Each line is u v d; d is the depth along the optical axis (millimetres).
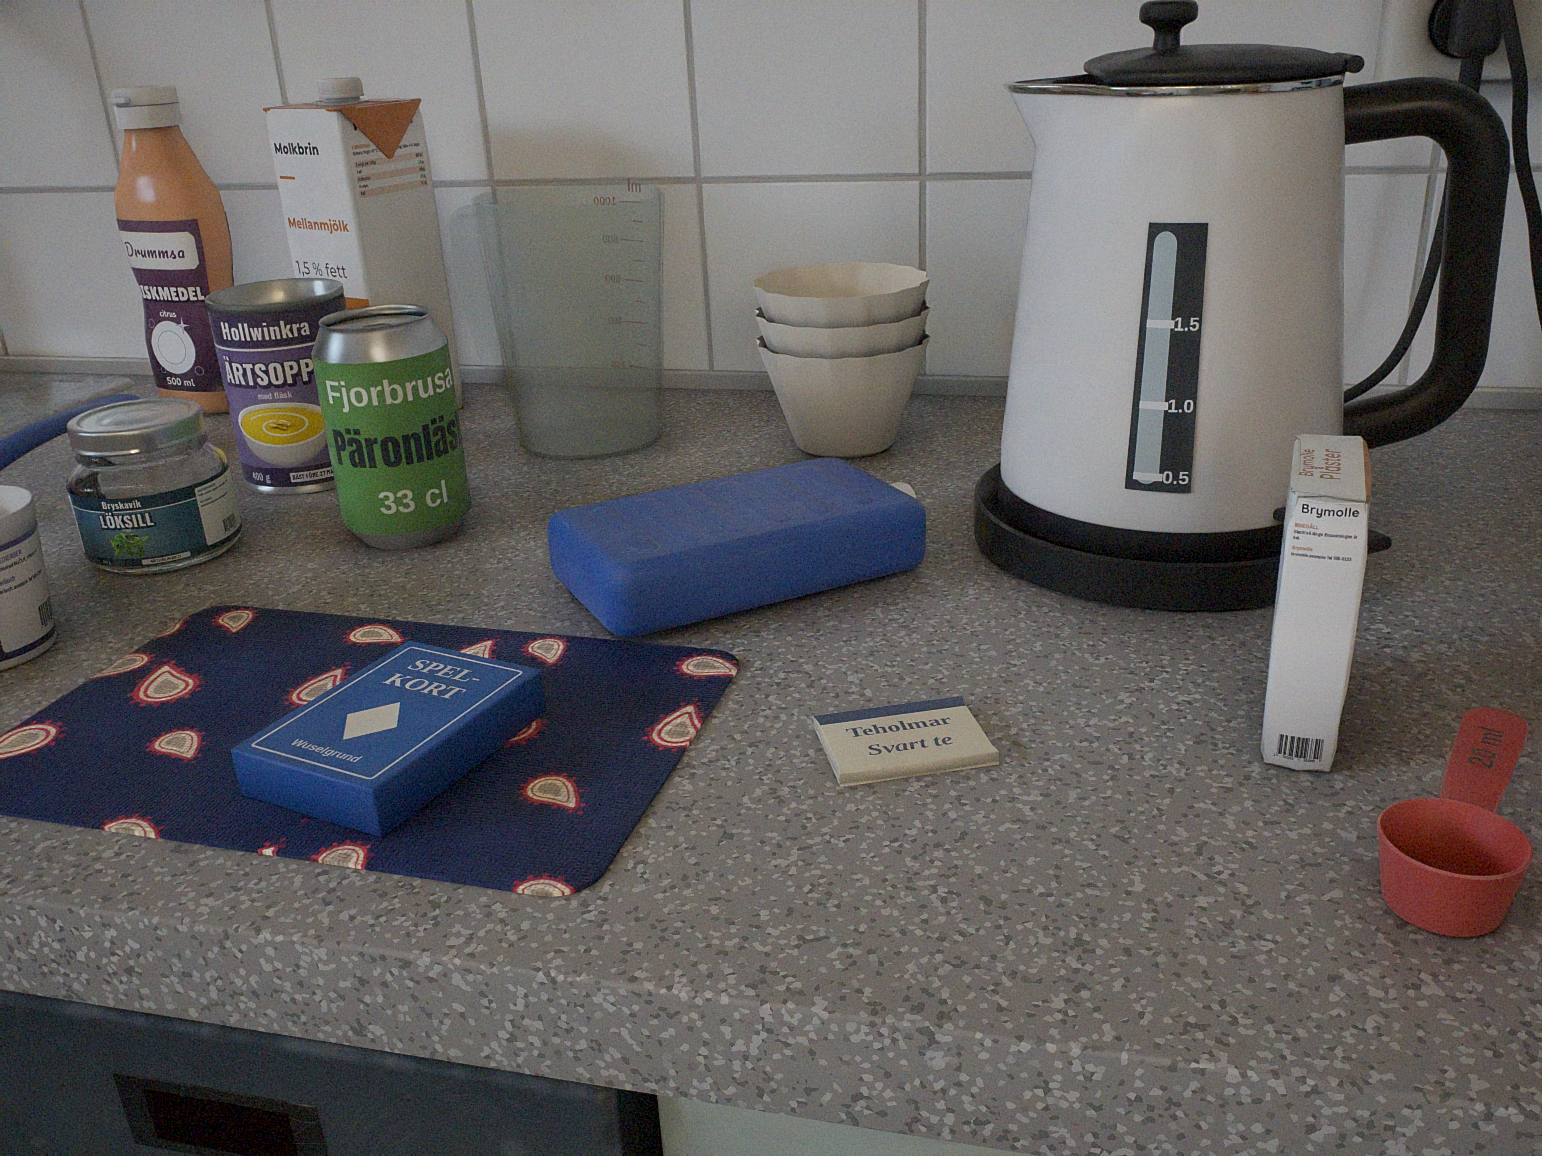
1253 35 775
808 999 365
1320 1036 344
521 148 910
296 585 647
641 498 633
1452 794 403
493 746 489
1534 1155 323
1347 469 442
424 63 902
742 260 903
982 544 641
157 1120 494
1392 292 811
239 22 923
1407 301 811
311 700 493
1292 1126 337
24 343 1076
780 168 872
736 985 372
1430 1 721
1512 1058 334
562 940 393
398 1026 404
